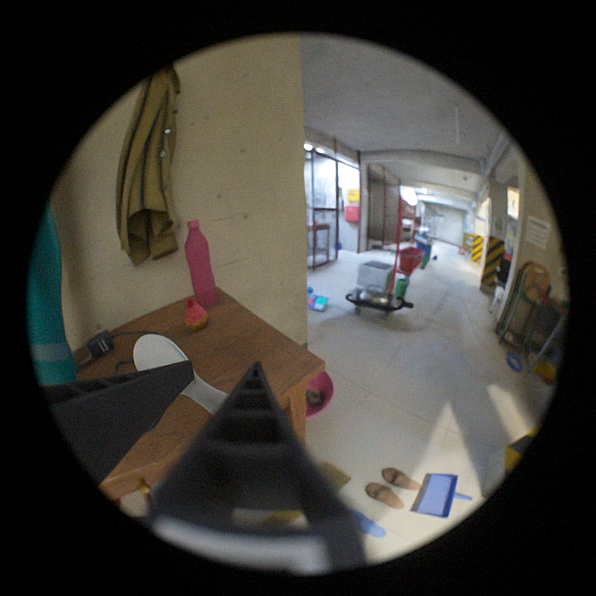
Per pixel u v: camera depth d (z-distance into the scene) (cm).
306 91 100.8
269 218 76.1
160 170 28.1
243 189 62.3
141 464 11.0
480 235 362.8
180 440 17.7
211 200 55.6
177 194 45.7
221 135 44.4
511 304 103.2
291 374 31.2
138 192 25.9
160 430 18.0
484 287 234.7
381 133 195.3
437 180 375.6
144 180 26.3
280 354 35.9
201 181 49.6
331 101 121.2
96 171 17.6
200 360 33.7
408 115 108.6
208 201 55.0
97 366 25.0
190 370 9.7
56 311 13.1
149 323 45.4
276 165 66.8
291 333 114.0
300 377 30.6
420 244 366.8
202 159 45.4
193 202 51.2
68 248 19.7
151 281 50.2
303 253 98.2
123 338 37.5
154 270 49.9
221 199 58.1
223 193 57.6
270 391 5.4
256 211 70.4
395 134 182.9
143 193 27.9
